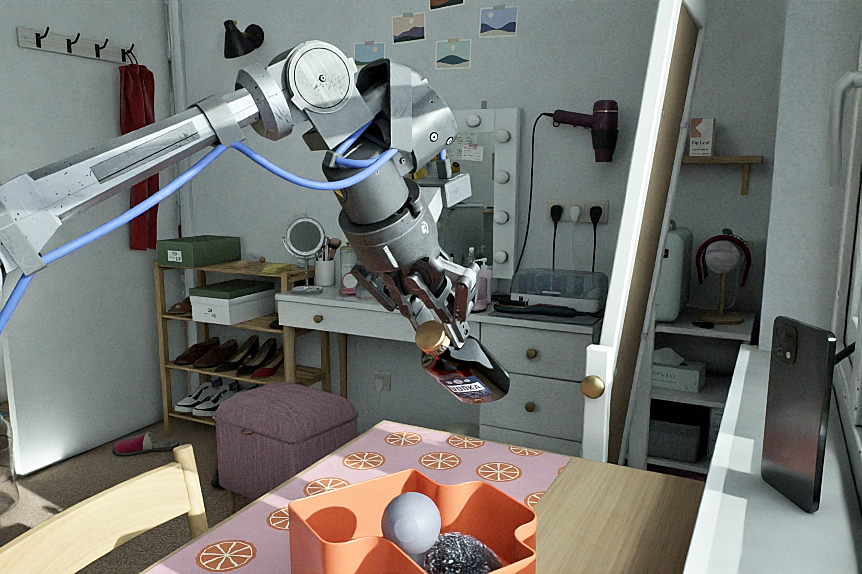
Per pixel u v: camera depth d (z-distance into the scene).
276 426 2.154
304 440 2.152
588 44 2.347
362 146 0.545
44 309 2.746
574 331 2.053
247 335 3.256
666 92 1.176
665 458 2.118
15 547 0.819
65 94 2.758
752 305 2.237
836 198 1.055
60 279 2.799
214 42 3.081
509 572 0.617
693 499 1.003
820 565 0.517
